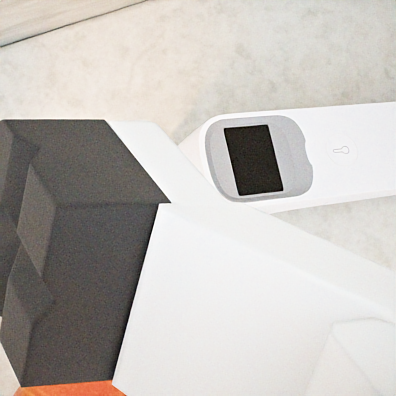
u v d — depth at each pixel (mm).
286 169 348
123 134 80
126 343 76
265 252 66
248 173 343
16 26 388
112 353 77
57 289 71
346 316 64
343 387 57
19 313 74
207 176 336
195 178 75
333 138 358
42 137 76
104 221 69
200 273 70
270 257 66
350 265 67
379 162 361
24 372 74
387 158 363
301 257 67
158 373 75
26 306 73
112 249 71
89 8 398
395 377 55
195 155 341
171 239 70
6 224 80
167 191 72
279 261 66
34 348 73
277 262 66
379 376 55
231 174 341
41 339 73
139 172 74
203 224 69
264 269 66
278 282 66
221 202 73
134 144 79
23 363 74
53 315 72
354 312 63
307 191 347
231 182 340
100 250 71
